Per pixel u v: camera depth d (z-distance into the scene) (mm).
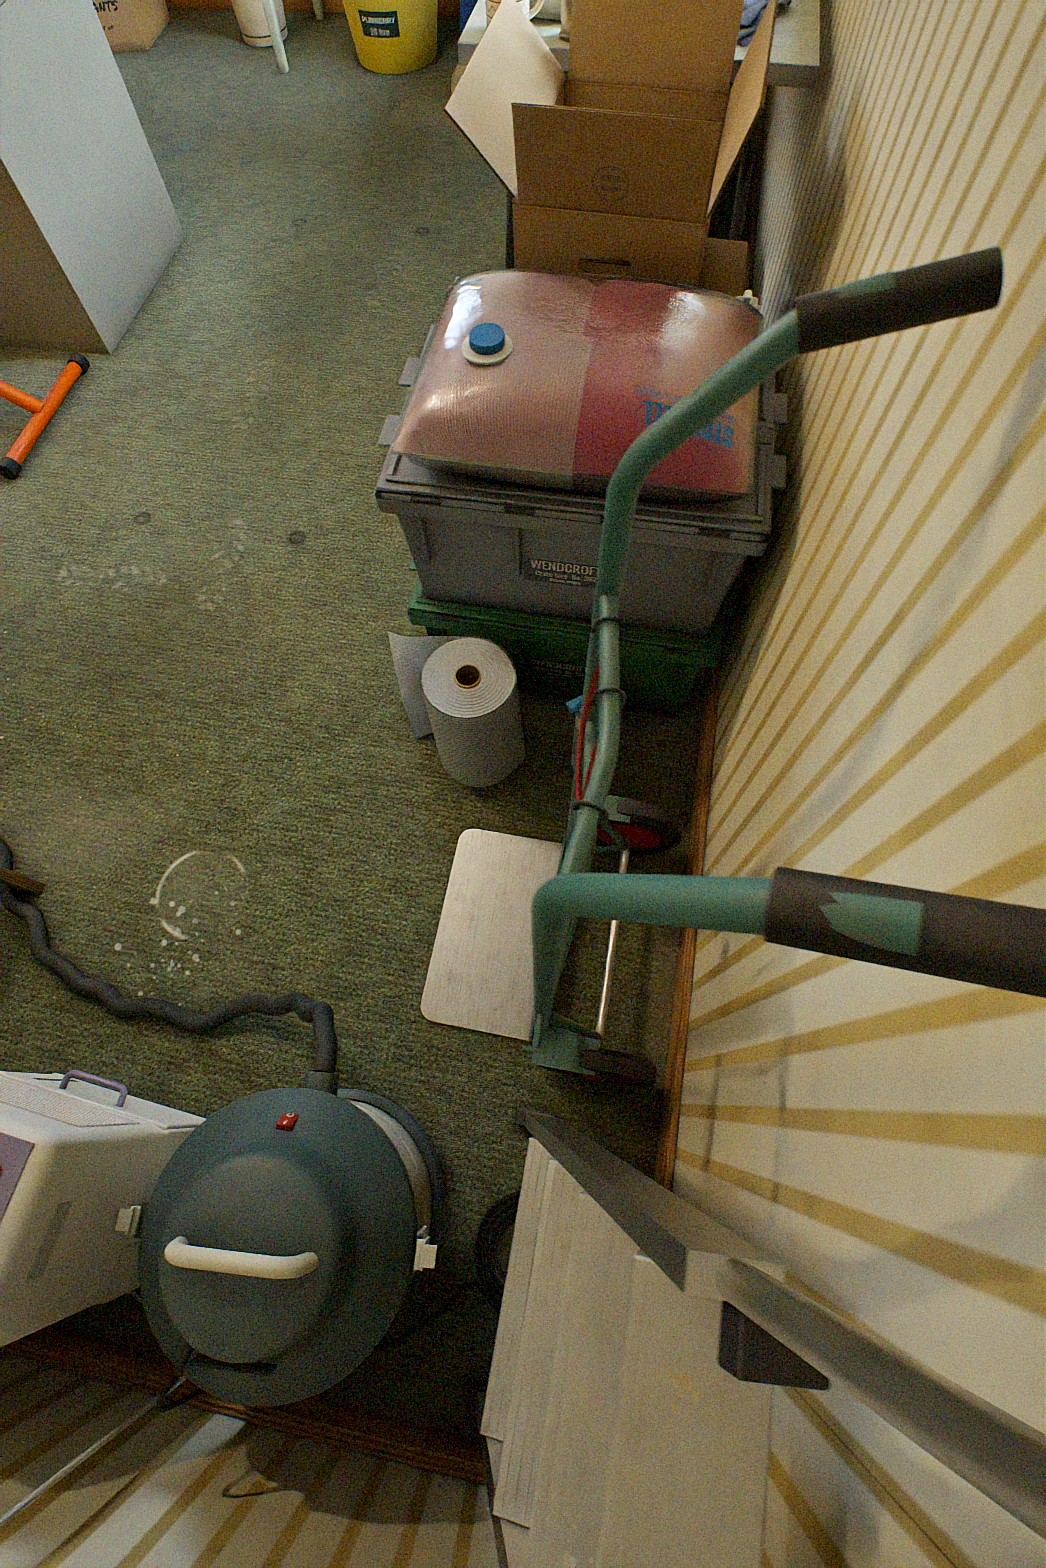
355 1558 778
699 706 1583
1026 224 477
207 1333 761
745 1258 404
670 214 1057
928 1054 442
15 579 1783
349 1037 1325
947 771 478
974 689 460
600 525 1059
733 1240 449
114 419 2005
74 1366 1052
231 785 1538
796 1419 533
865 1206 488
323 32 2931
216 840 1488
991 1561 306
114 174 2001
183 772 1553
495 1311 1148
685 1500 405
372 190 2428
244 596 1739
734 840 1107
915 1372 239
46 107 1742
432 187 2424
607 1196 596
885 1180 467
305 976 1372
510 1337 959
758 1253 423
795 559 1003
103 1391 1014
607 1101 1270
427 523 1146
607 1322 616
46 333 2089
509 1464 744
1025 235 477
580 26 1188
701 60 1188
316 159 2521
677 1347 438
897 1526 380
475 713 1253
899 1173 451
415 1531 849
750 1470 404
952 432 551
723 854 1173
